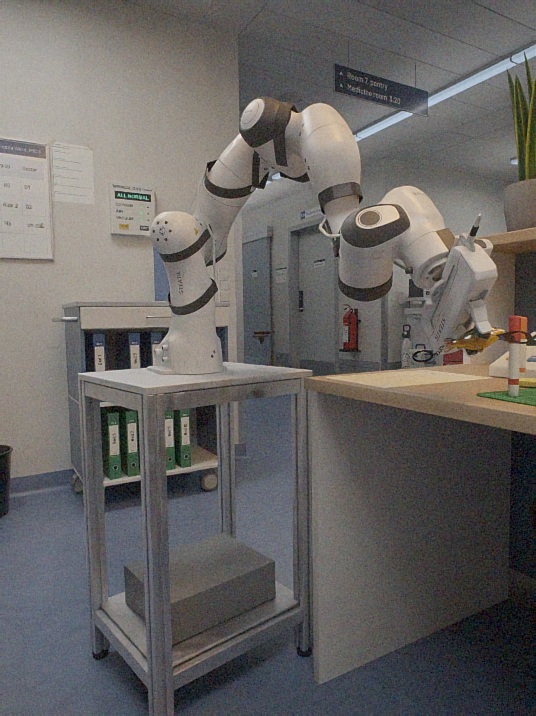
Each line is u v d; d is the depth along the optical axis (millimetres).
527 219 1322
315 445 1191
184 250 1171
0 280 2506
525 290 1489
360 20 2920
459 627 1449
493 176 6217
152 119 2833
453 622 1468
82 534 2123
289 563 1844
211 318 1255
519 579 1555
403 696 1188
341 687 1220
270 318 7598
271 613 1272
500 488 1541
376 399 970
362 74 3191
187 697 1195
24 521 2271
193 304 1214
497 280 1475
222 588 1230
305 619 1316
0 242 2485
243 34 3046
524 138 1349
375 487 1283
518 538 1551
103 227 2736
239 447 3231
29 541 2063
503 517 1557
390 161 5443
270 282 7623
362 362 5855
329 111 989
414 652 1344
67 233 2647
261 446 3553
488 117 4373
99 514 1309
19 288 2550
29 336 2586
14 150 2492
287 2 2745
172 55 2868
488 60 3399
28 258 2548
